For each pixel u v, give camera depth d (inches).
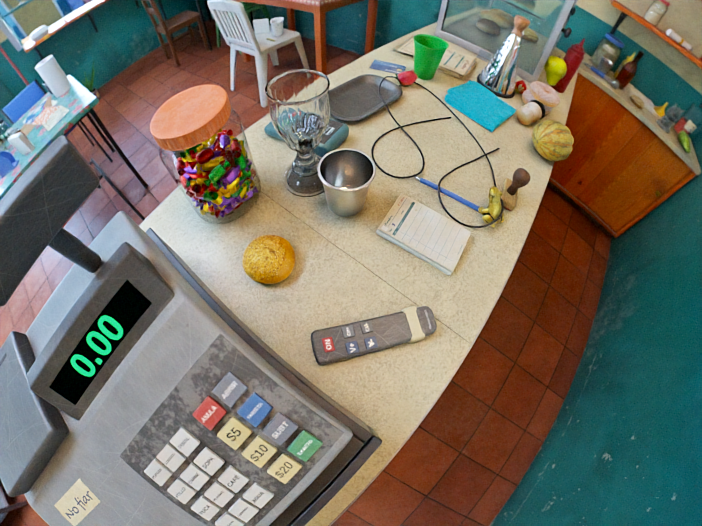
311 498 8.72
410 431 13.30
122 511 6.05
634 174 44.18
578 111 45.30
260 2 60.80
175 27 75.41
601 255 58.96
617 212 53.86
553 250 58.94
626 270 47.71
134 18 79.89
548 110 23.53
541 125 19.78
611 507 18.58
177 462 7.24
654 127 33.33
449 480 39.89
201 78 83.69
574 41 42.79
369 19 70.38
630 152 41.94
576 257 58.42
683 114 33.38
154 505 6.55
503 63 22.21
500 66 22.61
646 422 22.57
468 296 16.37
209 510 6.99
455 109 23.35
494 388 46.85
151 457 7.10
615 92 35.81
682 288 27.90
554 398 45.32
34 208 5.44
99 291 7.16
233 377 8.56
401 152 20.69
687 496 11.52
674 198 37.57
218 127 12.30
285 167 19.83
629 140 40.47
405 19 67.71
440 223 17.73
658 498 14.12
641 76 36.27
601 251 59.45
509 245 17.84
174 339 8.46
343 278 16.66
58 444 5.91
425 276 16.83
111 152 69.62
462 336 15.41
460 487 39.17
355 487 11.98
